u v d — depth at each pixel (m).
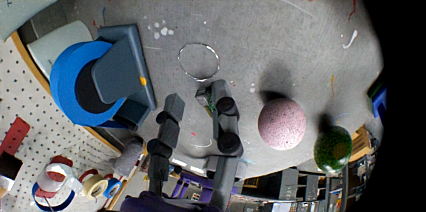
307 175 1.494
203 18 0.097
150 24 0.123
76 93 0.097
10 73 0.088
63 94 0.086
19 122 0.117
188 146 0.362
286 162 0.202
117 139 0.500
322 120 0.088
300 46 0.066
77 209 0.274
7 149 0.078
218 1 0.079
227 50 0.109
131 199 0.053
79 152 0.300
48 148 0.195
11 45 0.075
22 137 0.122
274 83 0.106
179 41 0.126
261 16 0.071
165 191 2.130
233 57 0.112
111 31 0.132
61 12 0.149
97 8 0.128
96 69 0.105
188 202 0.053
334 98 0.062
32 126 0.150
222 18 0.089
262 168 0.281
